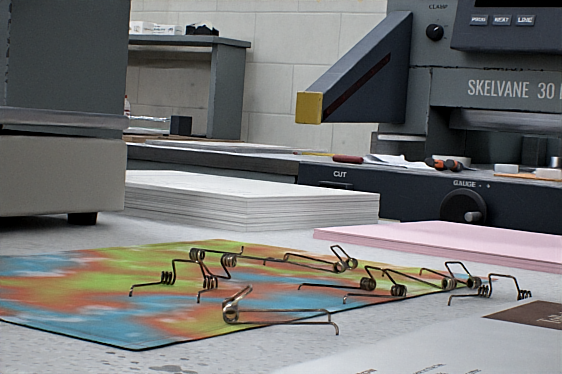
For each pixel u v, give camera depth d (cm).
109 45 133.4
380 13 426.0
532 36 267.6
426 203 231.8
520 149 346.1
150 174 119.0
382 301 62.4
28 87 123.5
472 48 275.9
